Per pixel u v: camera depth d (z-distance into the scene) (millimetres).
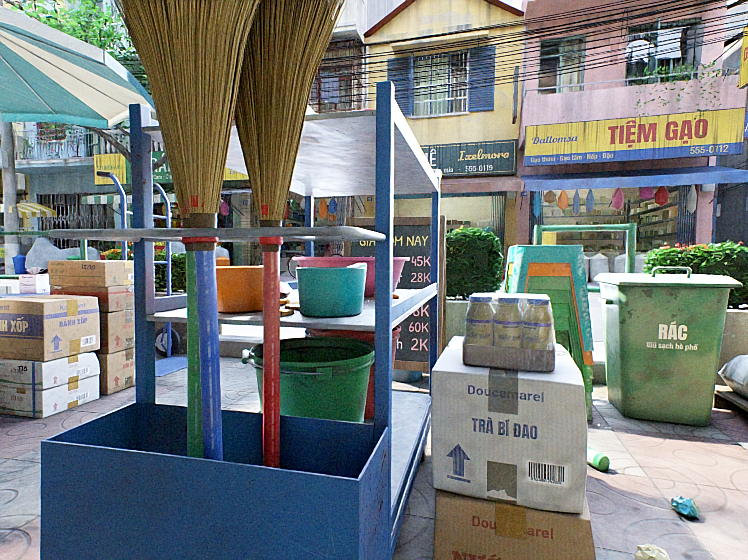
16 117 4018
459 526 755
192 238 574
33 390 1810
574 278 1817
